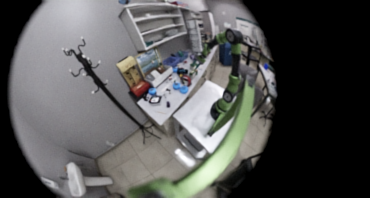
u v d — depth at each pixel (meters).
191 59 1.033
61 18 0.210
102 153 1.185
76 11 0.275
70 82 0.575
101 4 0.376
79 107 0.717
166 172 0.694
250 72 0.375
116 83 0.888
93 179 0.492
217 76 1.470
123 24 0.630
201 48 1.093
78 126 0.767
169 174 0.650
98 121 0.929
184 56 1.049
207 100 0.499
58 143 0.575
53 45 0.308
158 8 0.603
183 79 0.789
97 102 0.835
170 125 0.770
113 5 0.447
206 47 0.364
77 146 0.824
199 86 0.889
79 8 0.272
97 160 1.128
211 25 1.093
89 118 0.836
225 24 1.352
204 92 0.562
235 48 0.116
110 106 0.956
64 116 0.613
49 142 0.414
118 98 0.979
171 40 1.066
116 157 1.130
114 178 0.762
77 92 0.656
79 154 0.878
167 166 0.768
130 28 0.612
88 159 0.972
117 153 1.196
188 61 1.035
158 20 0.792
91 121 0.866
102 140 1.089
